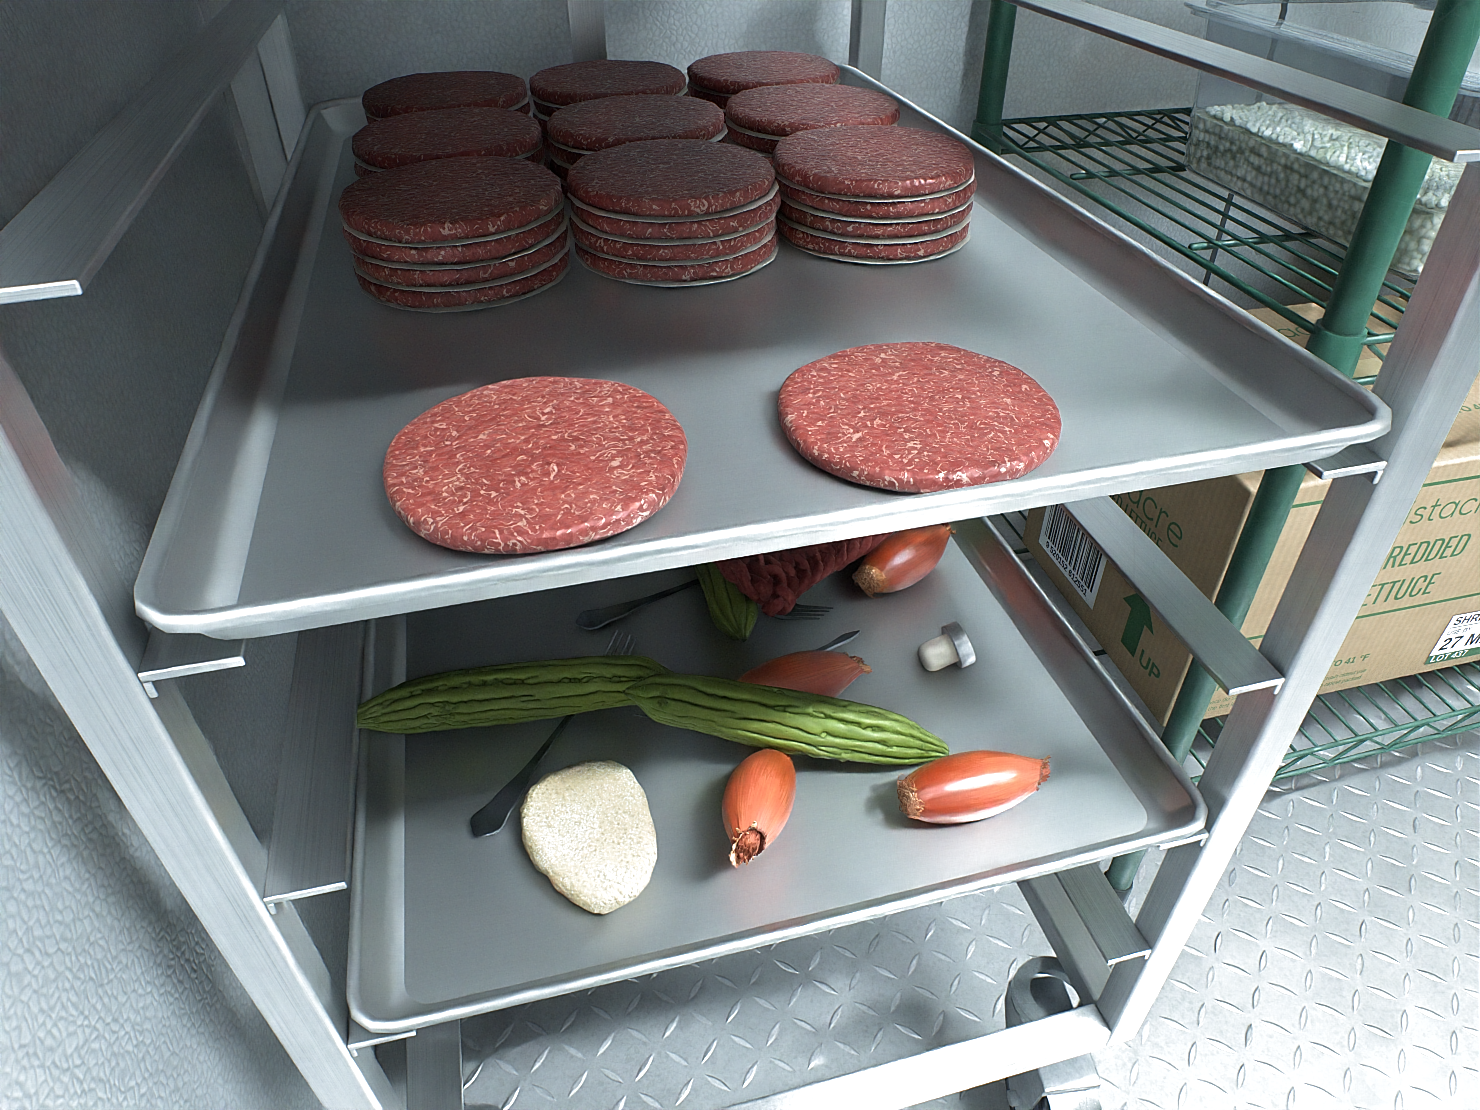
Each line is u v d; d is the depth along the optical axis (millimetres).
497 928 503
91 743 308
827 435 387
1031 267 549
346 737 444
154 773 323
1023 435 385
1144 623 913
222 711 569
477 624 688
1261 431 407
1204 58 415
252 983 404
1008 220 606
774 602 616
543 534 334
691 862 534
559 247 523
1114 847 511
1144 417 417
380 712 571
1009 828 550
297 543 350
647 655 663
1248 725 501
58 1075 336
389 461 369
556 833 529
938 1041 876
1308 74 393
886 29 932
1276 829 1052
